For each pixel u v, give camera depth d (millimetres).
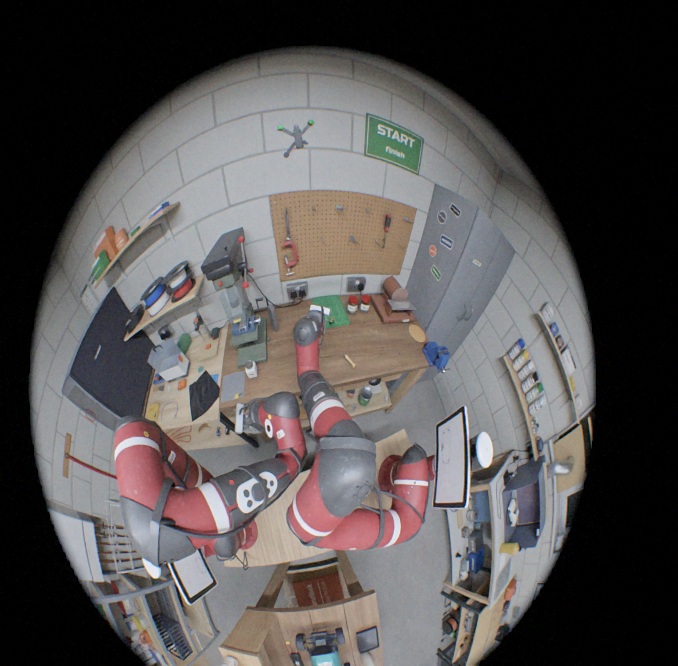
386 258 943
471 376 1223
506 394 762
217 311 1051
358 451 235
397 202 609
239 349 951
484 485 668
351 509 229
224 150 285
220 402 840
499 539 363
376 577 1019
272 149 360
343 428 273
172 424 831
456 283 690
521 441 551
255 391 865
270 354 963
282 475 359
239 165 383
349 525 314
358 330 1032
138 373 806
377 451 840
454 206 414
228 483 249
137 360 796
